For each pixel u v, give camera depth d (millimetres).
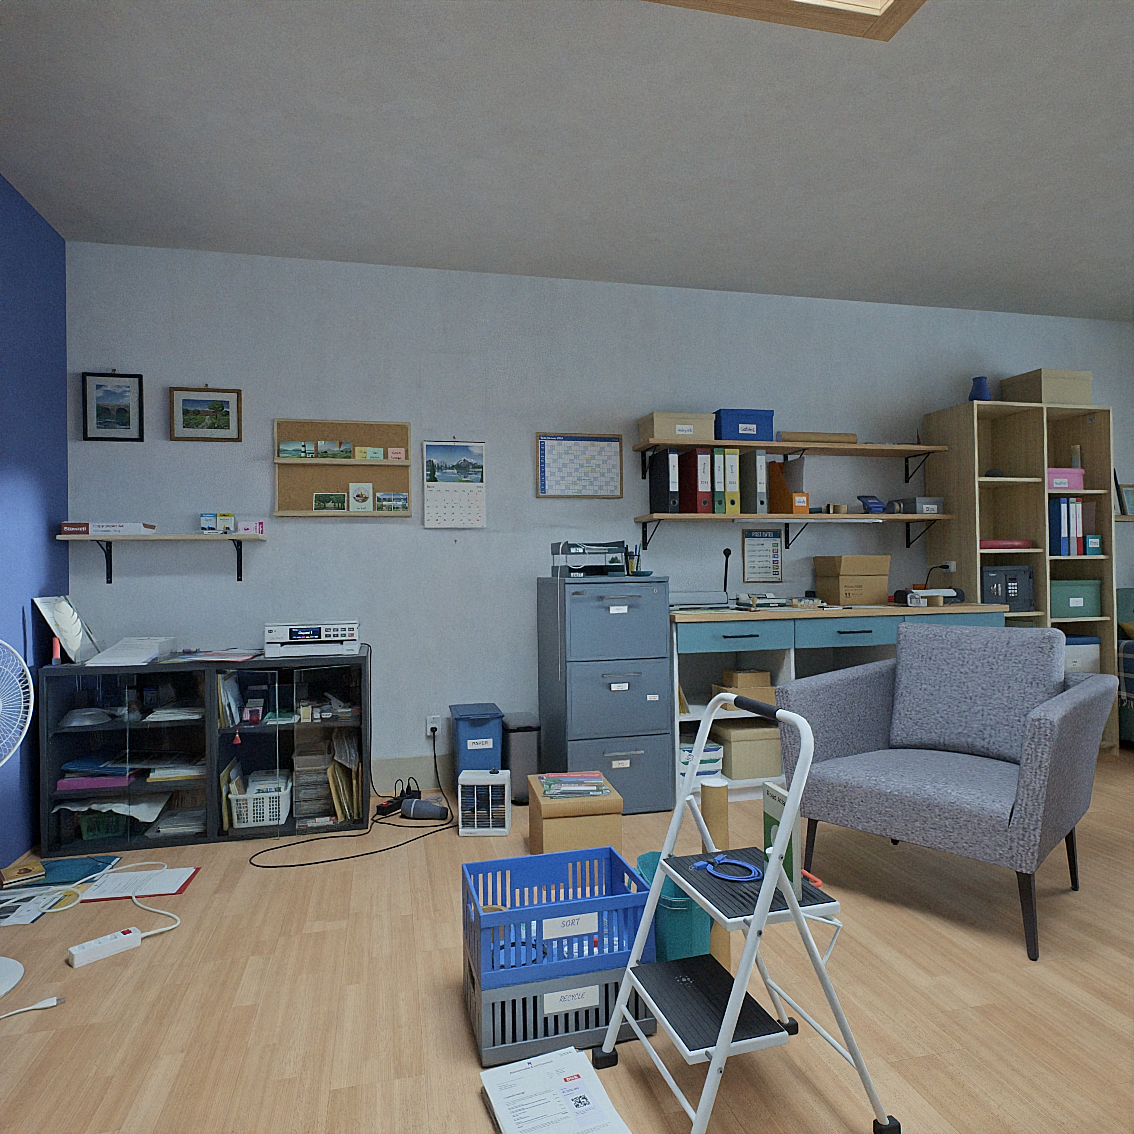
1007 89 2385
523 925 1872
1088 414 4316
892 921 2274
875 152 2738
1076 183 2984
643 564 3967
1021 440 4231
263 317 3544
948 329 4416
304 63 2214
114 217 3147
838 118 2526
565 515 3872
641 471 3969
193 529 3465
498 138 2613
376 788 3617
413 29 2082
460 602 3743
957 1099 1515
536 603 3832
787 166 2825
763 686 3583
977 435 4422
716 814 1962
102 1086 1591
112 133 2550
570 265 3715
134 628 3404
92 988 1971
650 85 2339
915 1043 1694
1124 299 4316
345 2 1980
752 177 2901
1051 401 4161
